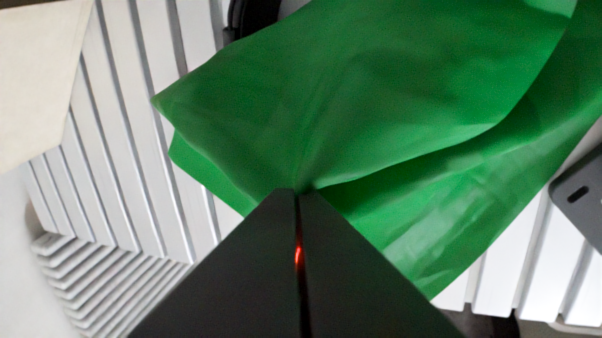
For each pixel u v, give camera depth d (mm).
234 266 56
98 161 362
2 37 217
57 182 406
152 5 262
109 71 305
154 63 285
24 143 312
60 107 330
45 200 440
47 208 444
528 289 265
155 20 267
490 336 1123
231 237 70
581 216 216
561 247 241
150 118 312
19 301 826
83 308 914
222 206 330
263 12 211
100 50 297
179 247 377
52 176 411
